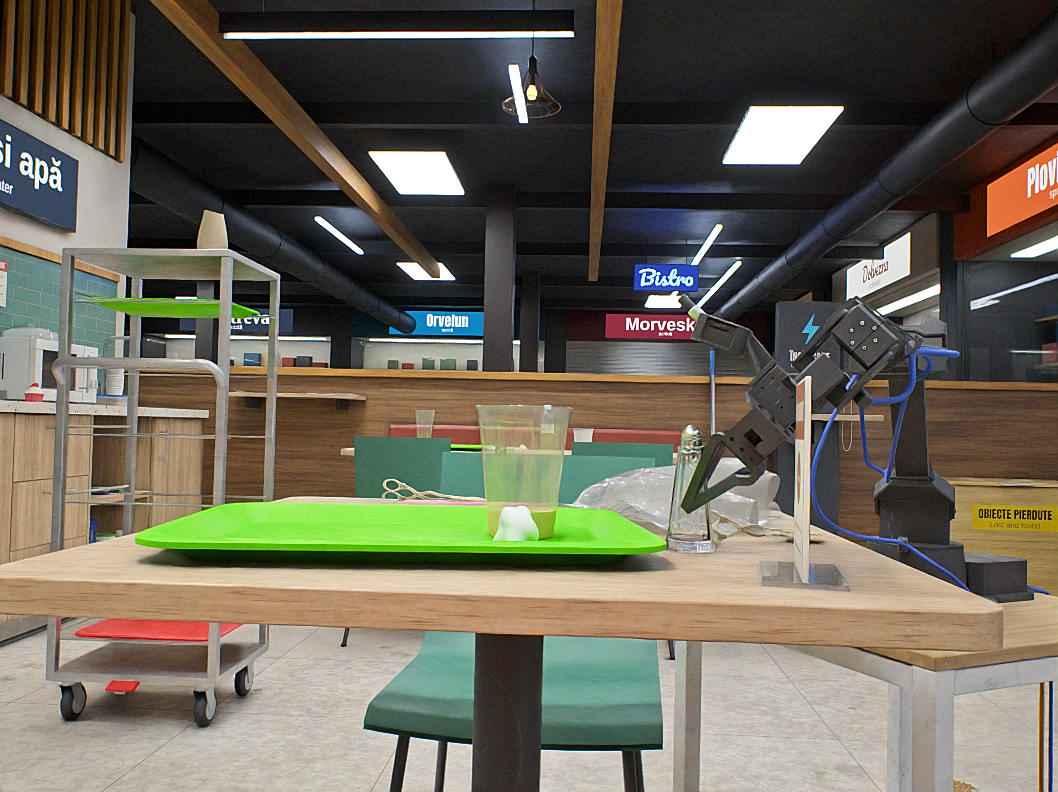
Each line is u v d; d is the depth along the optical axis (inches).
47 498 133.74
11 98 159.46
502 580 24.54
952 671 36.30
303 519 36.20
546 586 23.77
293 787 80.37
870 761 90.17
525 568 26.72
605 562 27.52
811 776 85.85
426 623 22.61
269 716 99.55
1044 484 165.76
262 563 26.49
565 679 55.33
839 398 29.89
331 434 192.81
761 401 30.29
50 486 134.43
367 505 37.09
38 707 100.74
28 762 84.70
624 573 26.23
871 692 114.40
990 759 91.53
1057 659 39.19
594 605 22.36
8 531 124.81
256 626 143.00
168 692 107.40
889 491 47.44
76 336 181.37
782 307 182.90
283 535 31.90
